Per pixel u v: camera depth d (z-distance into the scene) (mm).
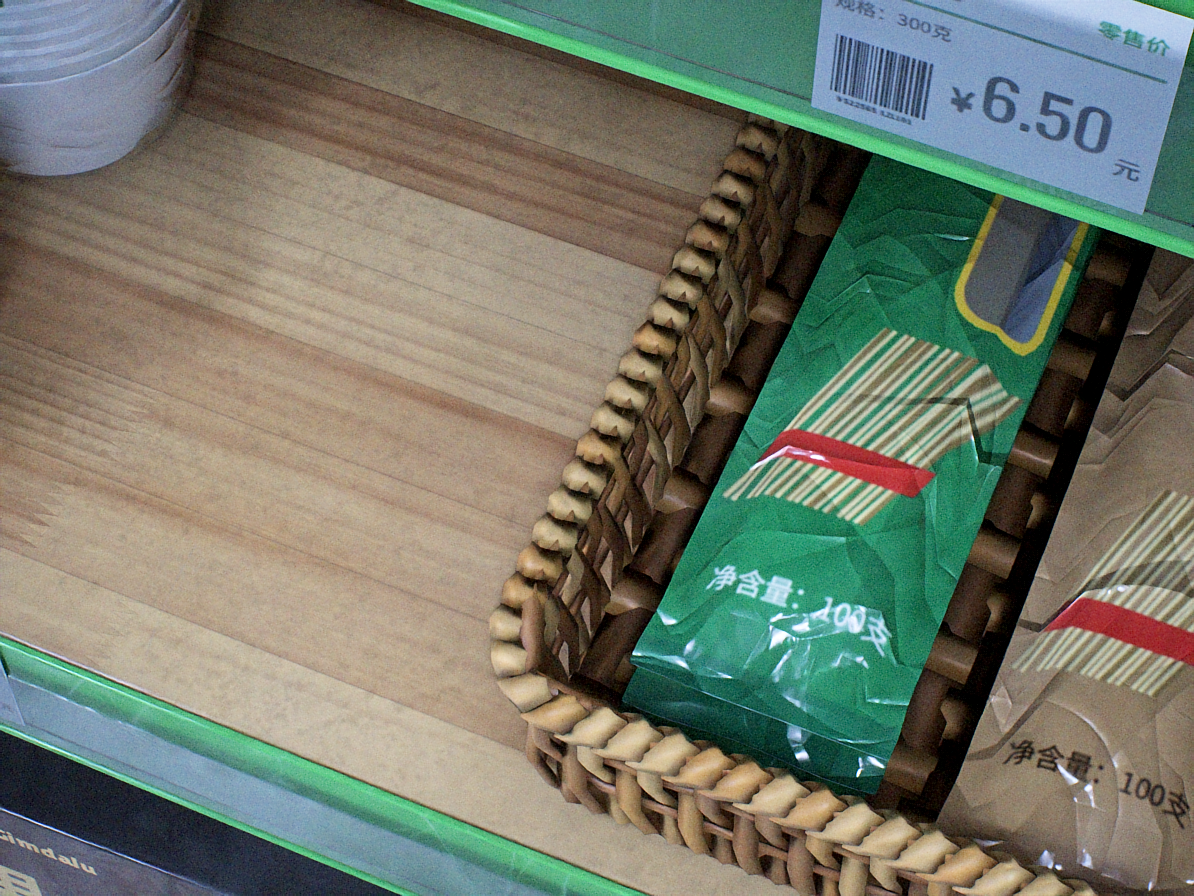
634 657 700
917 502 715
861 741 688
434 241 851
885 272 759
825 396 735
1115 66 398
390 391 818
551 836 736
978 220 769
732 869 730
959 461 728
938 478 720
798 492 716
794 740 712
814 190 859
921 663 701
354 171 866
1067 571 741
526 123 878
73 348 827
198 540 788
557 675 735
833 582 701
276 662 766
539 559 699
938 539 718
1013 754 706
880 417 730
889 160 793
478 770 747
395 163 868
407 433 810
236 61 893
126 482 799
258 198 860
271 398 817
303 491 798
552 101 883
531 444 808
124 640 769
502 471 802
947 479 723
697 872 730
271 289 840
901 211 773
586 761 693
